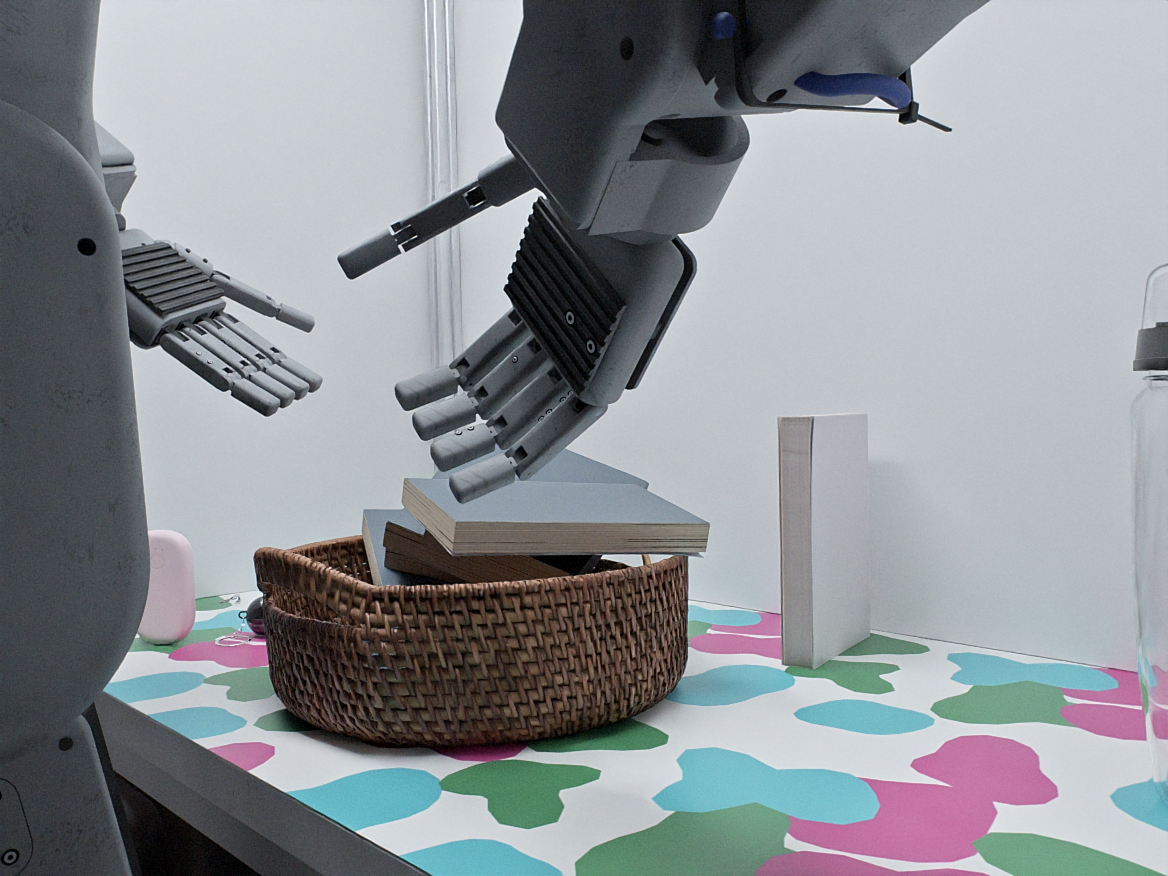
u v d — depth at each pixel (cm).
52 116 43.8
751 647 83.4
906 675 73.9
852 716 64.6
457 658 57.9
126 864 47.8
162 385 108.1
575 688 59.7
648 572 63.0
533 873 43.7
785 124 93.3
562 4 34.7
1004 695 68.4
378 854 47.0
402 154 127.8
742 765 56.2
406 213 128.3
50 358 40.5
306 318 81.1
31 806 45.1
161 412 108.0
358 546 82.4
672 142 43.0
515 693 58.7
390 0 126.4
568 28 34.7
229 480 113.2
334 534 122.0
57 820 45.8
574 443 116.0
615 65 33.2
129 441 42.6
